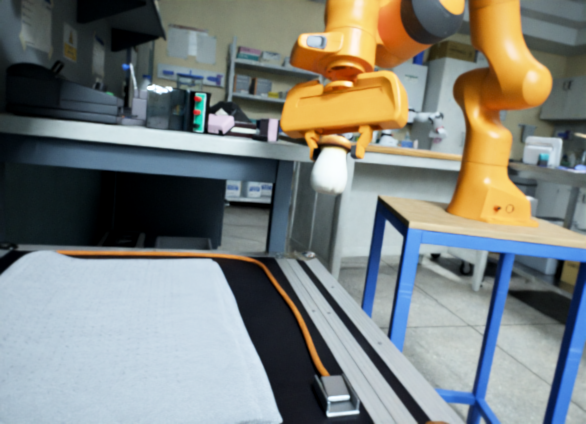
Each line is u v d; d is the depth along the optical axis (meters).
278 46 4.750
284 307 0.638
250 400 0.390
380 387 0.458
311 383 0.453
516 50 0.934
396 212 1.007
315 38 0.594
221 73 4.631
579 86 5.303
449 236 0.892
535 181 5.240
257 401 0.389
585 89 5.219
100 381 0.393
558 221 3.387
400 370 0.498
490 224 0.971
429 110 5.003
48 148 0.815
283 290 0.705
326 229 2.269
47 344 0.445
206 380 0.413
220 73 4.628
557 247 0.898
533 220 1.057
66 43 1.281
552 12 4.803
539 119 5.933
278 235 0.976
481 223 0.970
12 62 0.917
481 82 1.005
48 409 0.348
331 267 2.196
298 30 4.777
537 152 2.617
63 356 0.427
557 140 2.541
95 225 2.094
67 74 1.322
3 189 0.831
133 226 2.211
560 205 5.142
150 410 0.361
